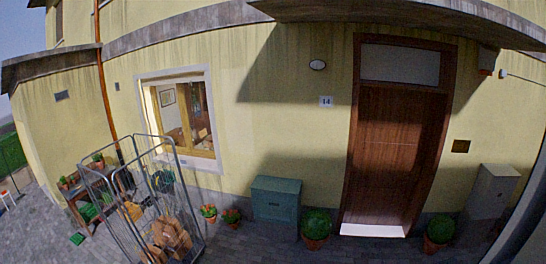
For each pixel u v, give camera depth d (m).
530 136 1.313
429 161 2.059
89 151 2.825
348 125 2.109
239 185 2.838
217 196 3.059
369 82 1.941
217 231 2.858
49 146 2.005
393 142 2.256
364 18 1.441
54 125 2.091
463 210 1.958
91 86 2.759
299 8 1.248
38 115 1.775
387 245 2.359
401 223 2.616
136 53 2.545
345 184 2.358
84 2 2.506
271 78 2.159
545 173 0.159
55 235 2.091
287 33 1.934
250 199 2.878
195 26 2.133
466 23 0.881
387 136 2.255
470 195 1.864
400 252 2.194
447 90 1.656
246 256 2.430
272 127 2.367
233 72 2.251
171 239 2.060
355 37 1.755
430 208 2.143
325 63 1.919
